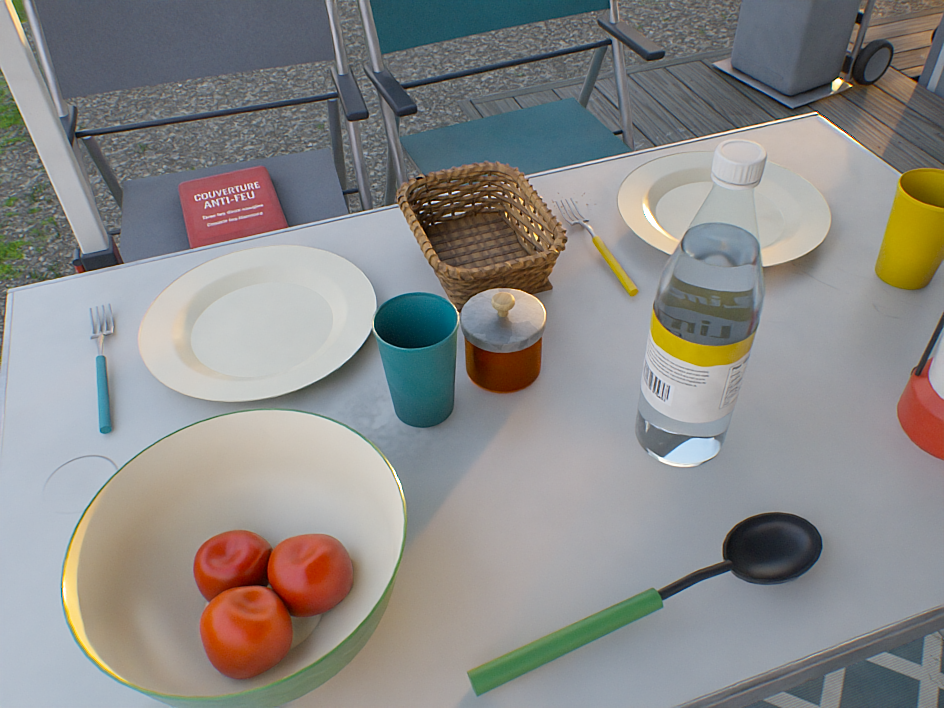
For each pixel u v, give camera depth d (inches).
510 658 23.44
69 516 28.45
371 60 58.99
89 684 24.11
